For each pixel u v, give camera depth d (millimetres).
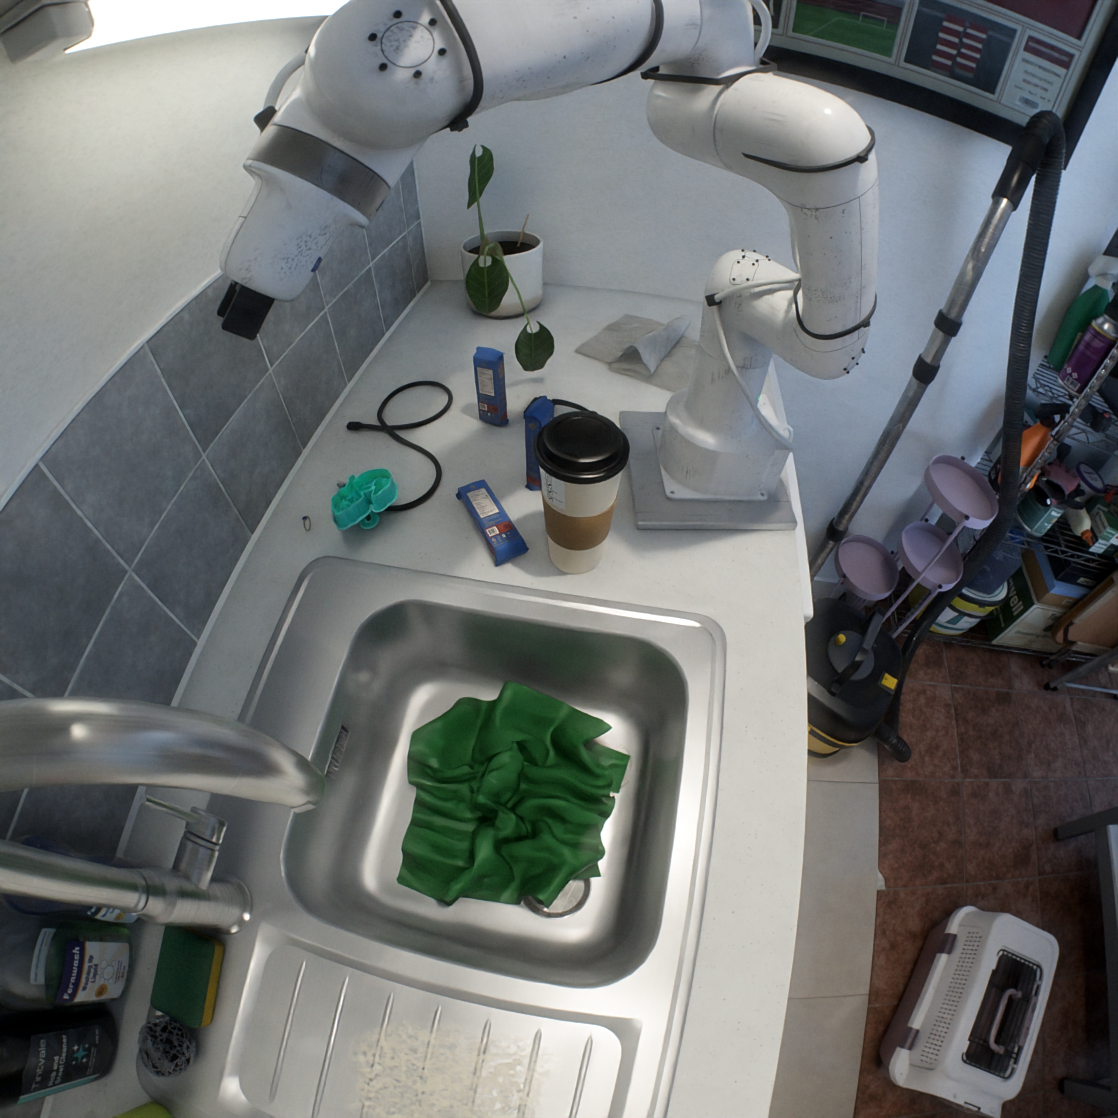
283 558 597
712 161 291
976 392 905
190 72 294
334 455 695
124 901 239
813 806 1252
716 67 236
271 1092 278
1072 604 1153
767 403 619
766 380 792
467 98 162
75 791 339
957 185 593
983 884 1050
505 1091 299
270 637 537
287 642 532
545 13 142
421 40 134
